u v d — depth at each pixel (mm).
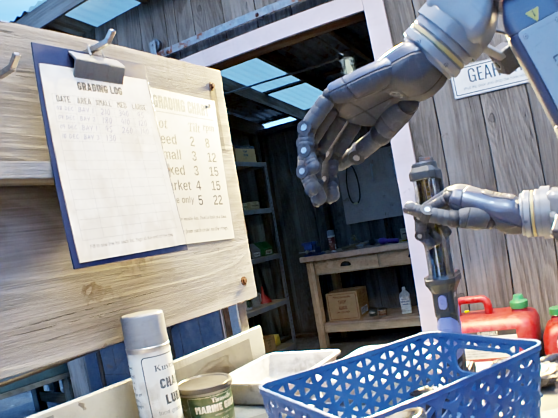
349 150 558
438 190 793
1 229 667
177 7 2868
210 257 1031
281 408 568
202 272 1004
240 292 1094
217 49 2728
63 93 734
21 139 712
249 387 913
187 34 2844
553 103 403
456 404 504
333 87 478
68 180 707
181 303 942
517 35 410
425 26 442
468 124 2164
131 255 772
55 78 728
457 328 779
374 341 5038
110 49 883
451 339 708
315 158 491
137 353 767
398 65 451
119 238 759
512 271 2114
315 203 524
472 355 1952
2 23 701
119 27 3096
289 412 553
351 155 552
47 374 3808
